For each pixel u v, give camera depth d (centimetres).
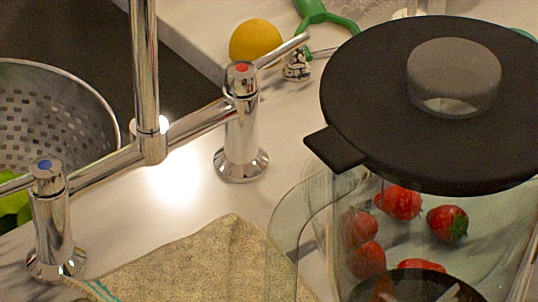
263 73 137.1
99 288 112.7
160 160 116.4
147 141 114.6
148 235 119.9
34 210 111.4
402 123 74.0
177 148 128.5
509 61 78.2
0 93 151.4
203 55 139.8
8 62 148.8
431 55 78.5
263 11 144.9
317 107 133.3
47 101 150.9
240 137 122.9
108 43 156.7
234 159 124.7
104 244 119.0
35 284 115.4
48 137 152.2
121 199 123.2
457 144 72.8
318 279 116.4
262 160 125.9
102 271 116.6
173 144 117.3
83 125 149.3
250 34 136.4
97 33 157.9
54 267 115.1
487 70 77.5
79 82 146.6
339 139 73.1
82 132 162.4
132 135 114.9
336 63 77.8
